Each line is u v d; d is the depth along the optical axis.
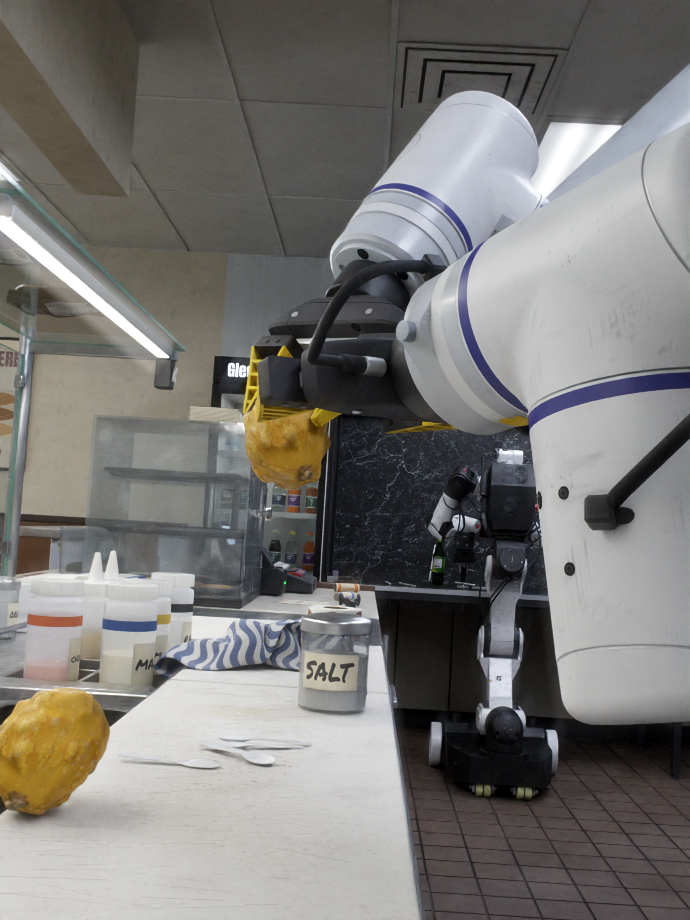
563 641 0.452
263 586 2.723
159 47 3.760
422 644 5.757
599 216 0.448
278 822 0.637
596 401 0.445
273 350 0.803
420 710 5.802
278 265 6.631
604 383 0.444
